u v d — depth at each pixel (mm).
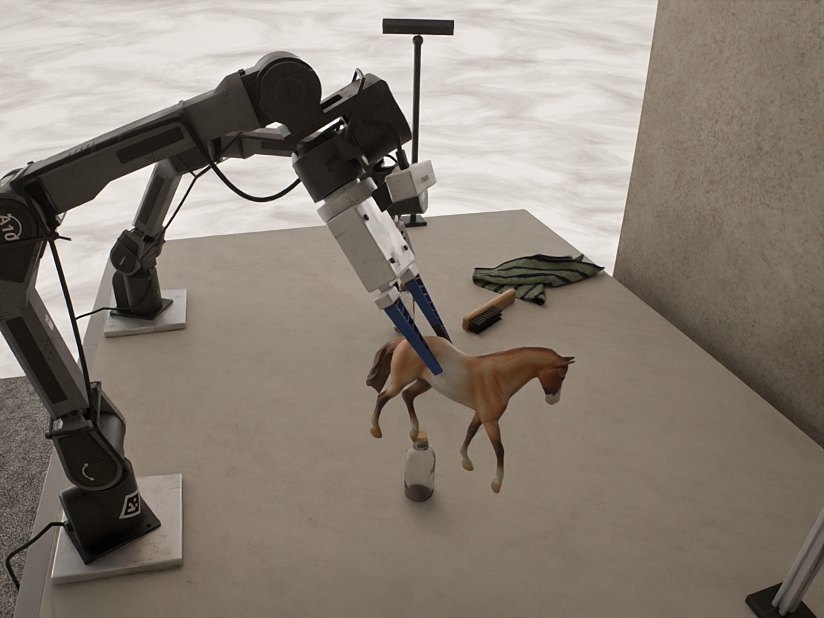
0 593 1605
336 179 598
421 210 968
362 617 668
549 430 955
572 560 739
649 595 692
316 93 557
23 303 571
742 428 959
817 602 671
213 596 685
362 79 575
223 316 1244
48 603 660
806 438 935
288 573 717
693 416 986
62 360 622
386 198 607
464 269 1456
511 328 1224
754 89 1027
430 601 688
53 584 683
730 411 997
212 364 1095
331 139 597
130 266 1143
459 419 976
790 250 998
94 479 668
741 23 1030
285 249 1539
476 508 814
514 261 1418
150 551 719
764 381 1086
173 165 1019
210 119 551
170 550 722
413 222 1679
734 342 1153
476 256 1522
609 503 822
